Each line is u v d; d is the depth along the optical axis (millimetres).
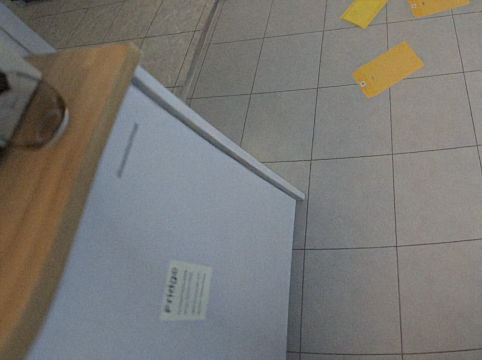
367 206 1115
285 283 907
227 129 1364
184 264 547
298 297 948
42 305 278
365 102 1373
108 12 1978
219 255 655
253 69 1548
